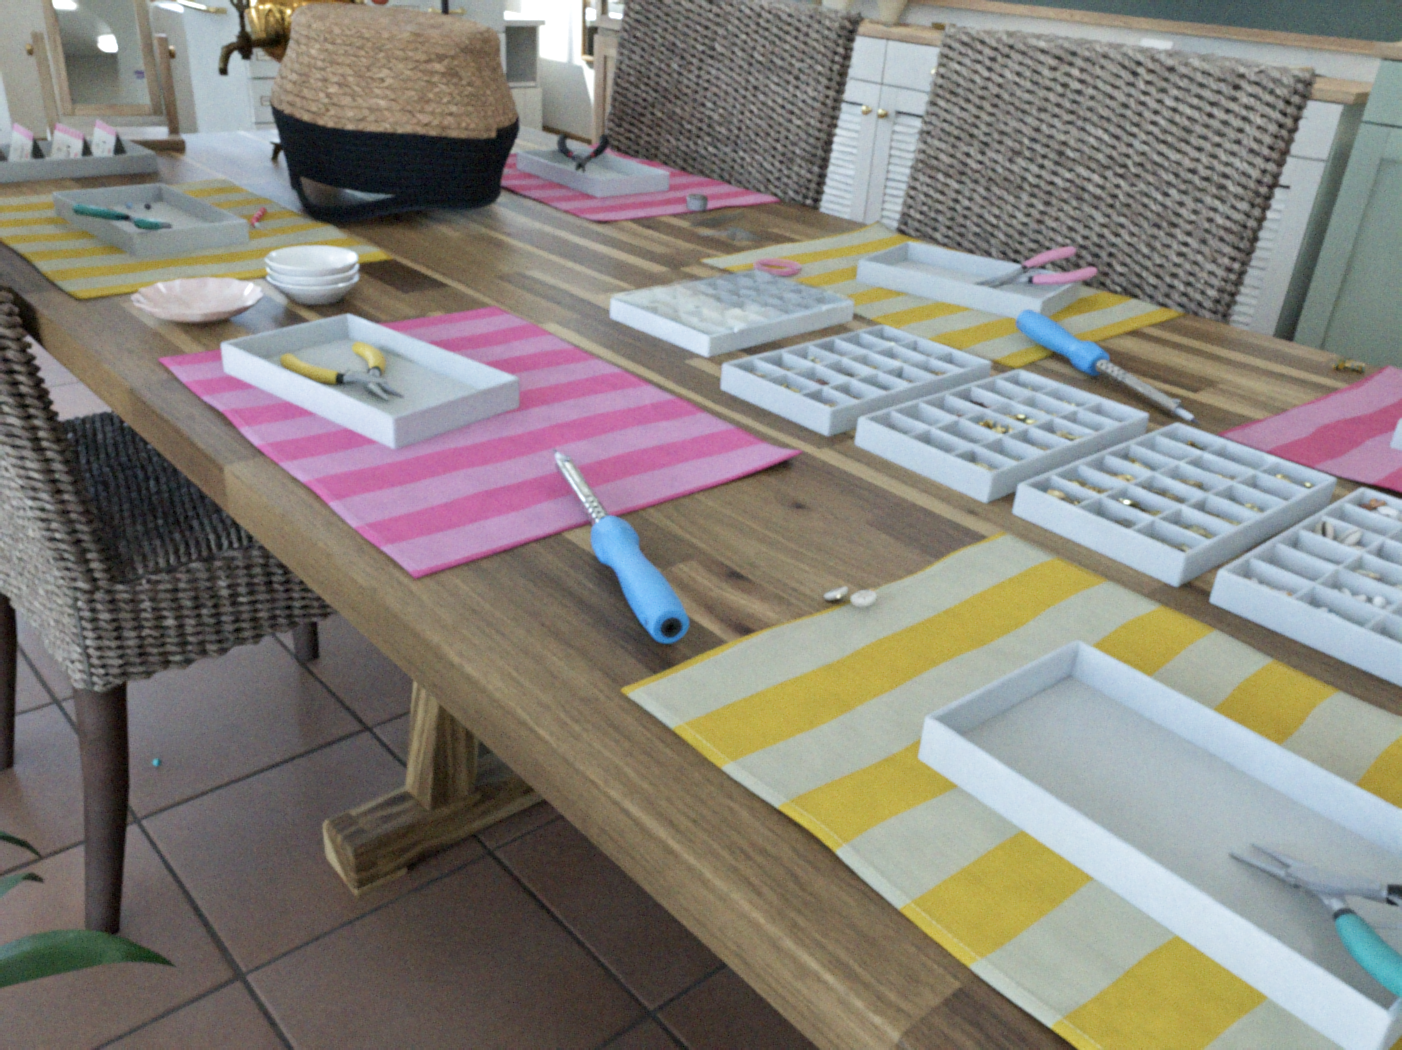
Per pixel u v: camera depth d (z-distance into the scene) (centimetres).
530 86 582.3
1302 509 84.5
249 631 135.4
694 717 59.6
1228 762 58.7
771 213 164.3
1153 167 136.1
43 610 128.5
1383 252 296.3
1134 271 139.0
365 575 70.4
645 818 53.2
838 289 131.7
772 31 175.5
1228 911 46.7
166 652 130.3
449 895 150.2
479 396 91.2
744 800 54.6
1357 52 326.0
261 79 313.4
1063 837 52.1
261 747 173.7
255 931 143.3
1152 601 73.2
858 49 413.2
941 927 48.2
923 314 125.2
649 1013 136.4
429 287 123.1
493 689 61.1
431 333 109.7
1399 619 69.3
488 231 145.4
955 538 79.6
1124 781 56.8
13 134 158.5
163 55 173.3
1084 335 121.7
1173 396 107.4
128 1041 129.1
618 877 154.8
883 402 97.1
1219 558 78.0
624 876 155.0
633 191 169.0
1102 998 45.5
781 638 66.2
